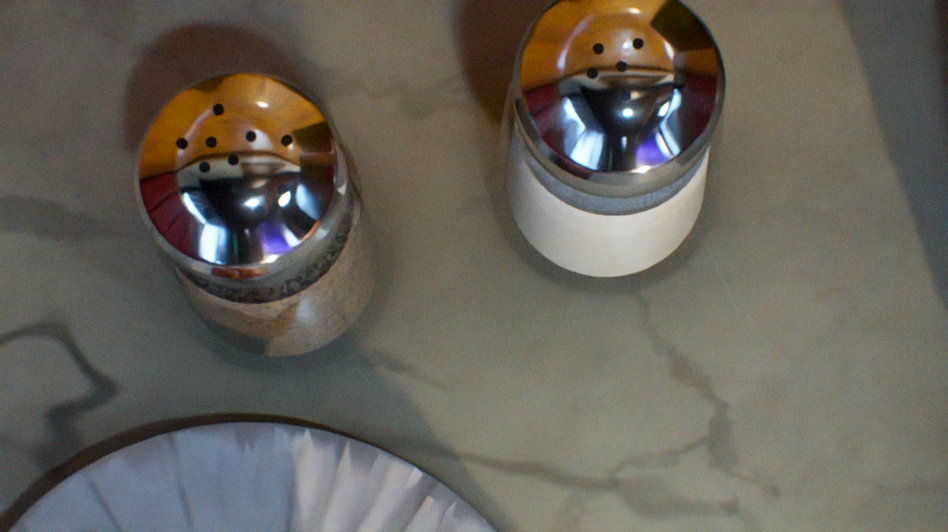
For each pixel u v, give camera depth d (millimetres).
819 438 507
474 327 512
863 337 510
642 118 430
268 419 509
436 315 512
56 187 518
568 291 513
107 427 510
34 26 524
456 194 516
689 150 435
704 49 436
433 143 518
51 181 518
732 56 520
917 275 512
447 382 510
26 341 513
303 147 431
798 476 506
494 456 507
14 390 511
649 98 429
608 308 512
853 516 504
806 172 516
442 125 519
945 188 515
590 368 510
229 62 522
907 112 518
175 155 430
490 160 517
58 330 513
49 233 516
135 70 522
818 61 520
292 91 437
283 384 510
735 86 519
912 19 521
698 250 514
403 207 516
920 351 509
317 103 439
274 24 523
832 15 521
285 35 522
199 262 433
